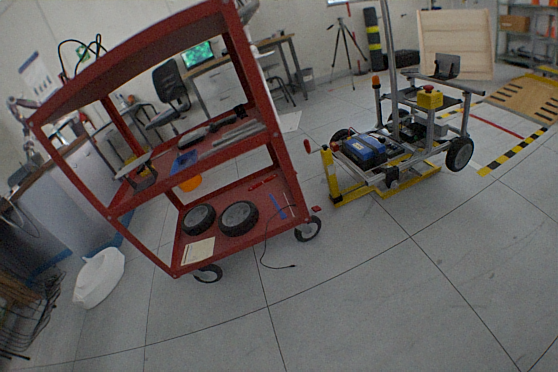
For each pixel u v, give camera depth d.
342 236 0.857
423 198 0.865
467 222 0.706
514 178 0.754
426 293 0.586
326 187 1.109
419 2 2.315
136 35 0.299
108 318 0.829
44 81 1.497
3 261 1.063
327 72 2.716
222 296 0.798
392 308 0.591
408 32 2.598
